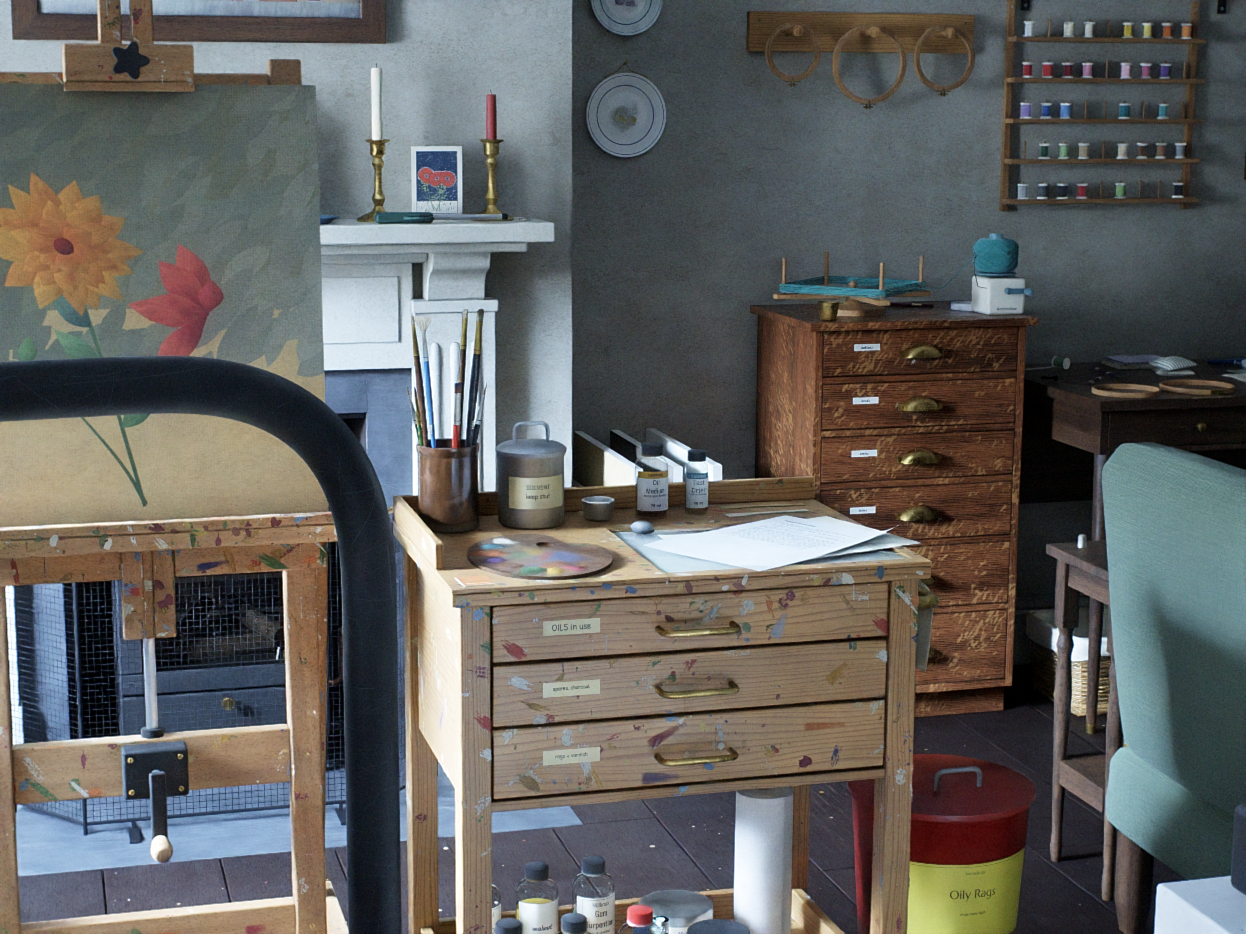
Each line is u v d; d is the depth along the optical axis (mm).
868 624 2736
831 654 2729
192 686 4184
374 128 4101
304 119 2841
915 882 3060
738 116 4759
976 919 3070
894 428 4558
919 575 2728
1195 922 1233
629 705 2664
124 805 4130
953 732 4631
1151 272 5114
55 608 4174
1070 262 5050
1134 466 3253
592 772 2667
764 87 4764
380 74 4086
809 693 2730
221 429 2854
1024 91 4939
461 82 4225
